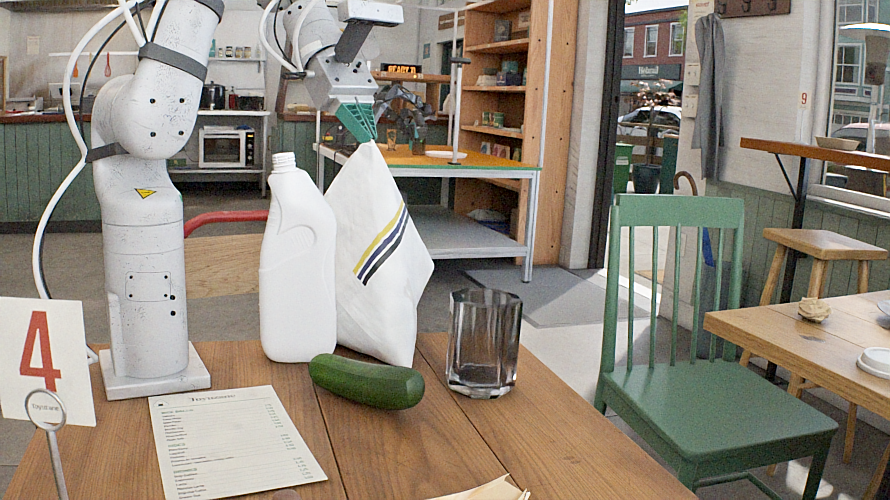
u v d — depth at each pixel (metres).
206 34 0.661
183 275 0.715
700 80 2.977
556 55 4.245
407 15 7.441
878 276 2.187
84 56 6.397
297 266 0.775
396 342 0.800
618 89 4.244
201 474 0.542
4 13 5.989
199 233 4.957
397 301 0.816
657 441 1.315
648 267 4.614
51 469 0.515
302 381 0.756
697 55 3.156
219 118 7.034
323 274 0.786
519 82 4.932
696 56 3.164
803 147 2.163
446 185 5.335
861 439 2.083
